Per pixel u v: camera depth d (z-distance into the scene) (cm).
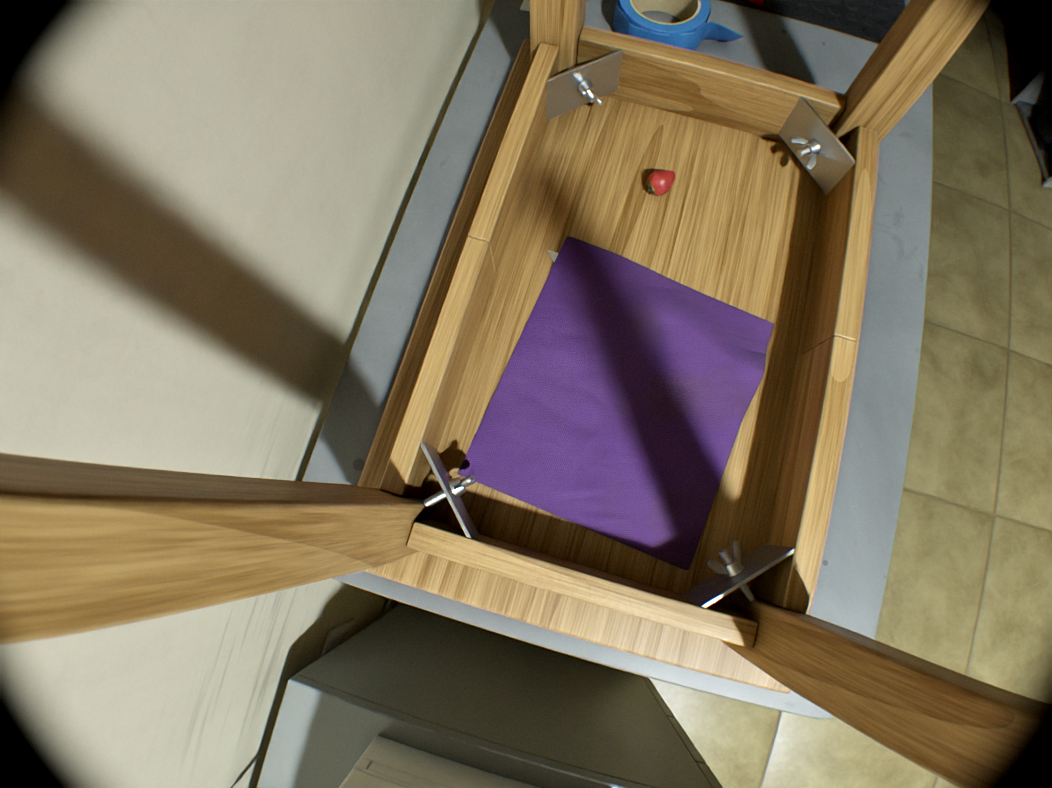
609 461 47.3
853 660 26.0
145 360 30.4
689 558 45.4
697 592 41.9
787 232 52.0
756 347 48.6
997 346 127.8
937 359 127.1
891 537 47.4
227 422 40.6
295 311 46.0
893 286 52.8
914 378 50.6
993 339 128.0
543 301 50.7
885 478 48.6
